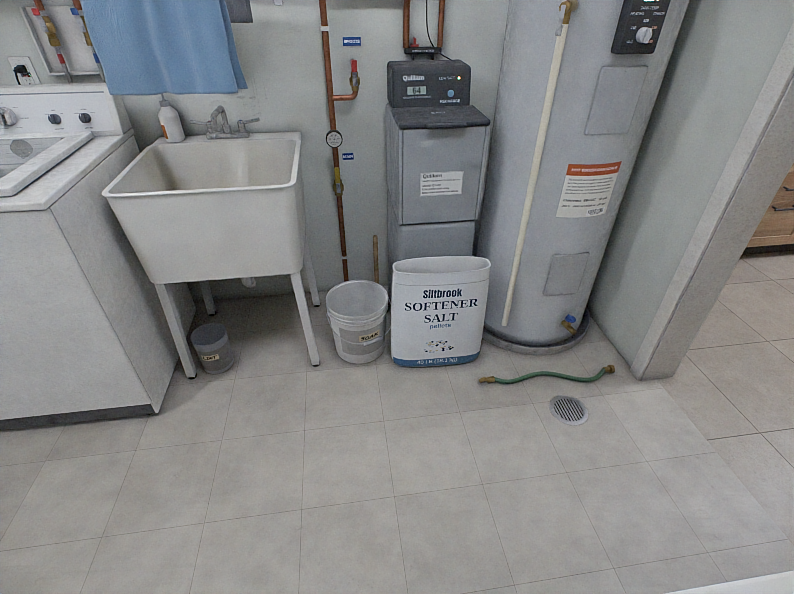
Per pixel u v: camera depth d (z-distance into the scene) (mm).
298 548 1302
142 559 1277
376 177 2017
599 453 1562
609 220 1665
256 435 1620
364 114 1842
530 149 1506
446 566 1263
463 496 1433
